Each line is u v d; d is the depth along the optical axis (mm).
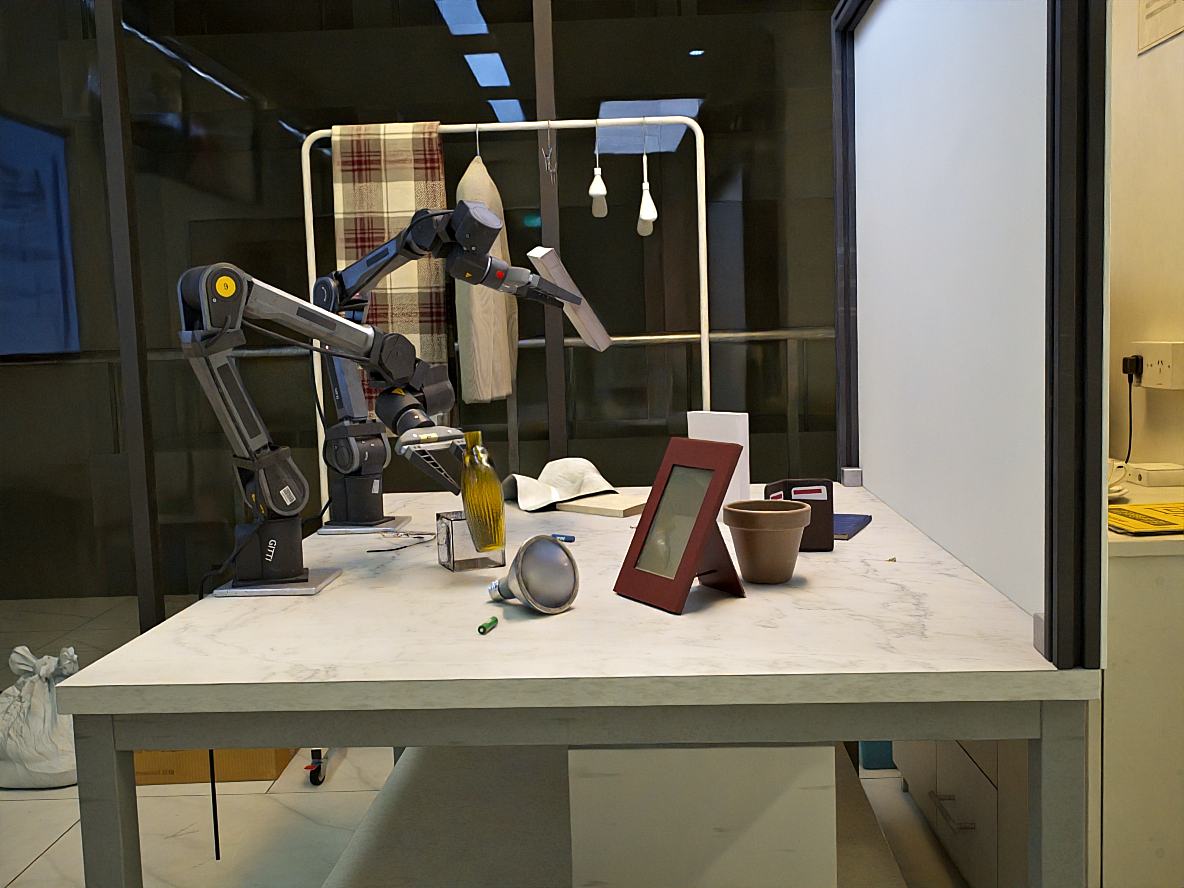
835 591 1476
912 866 2379
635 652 1227
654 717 1156
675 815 1649
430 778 2316
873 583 1514
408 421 1687
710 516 1396
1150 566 1561
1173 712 1579
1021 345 1330
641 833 1654
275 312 1578
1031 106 1273
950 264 1642
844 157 2401
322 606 1490
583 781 1652
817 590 1485
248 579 1597
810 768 1631
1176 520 1636
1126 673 1575
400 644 1292
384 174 2954
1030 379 1301
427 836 2047
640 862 1658
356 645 1294
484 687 1153
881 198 2130
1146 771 1588
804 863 1644
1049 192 1102
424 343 2988
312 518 2105
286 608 1486
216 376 1507
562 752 2434
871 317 2262
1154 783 1589
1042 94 1236
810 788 1633
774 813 1640
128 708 1176
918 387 1867
